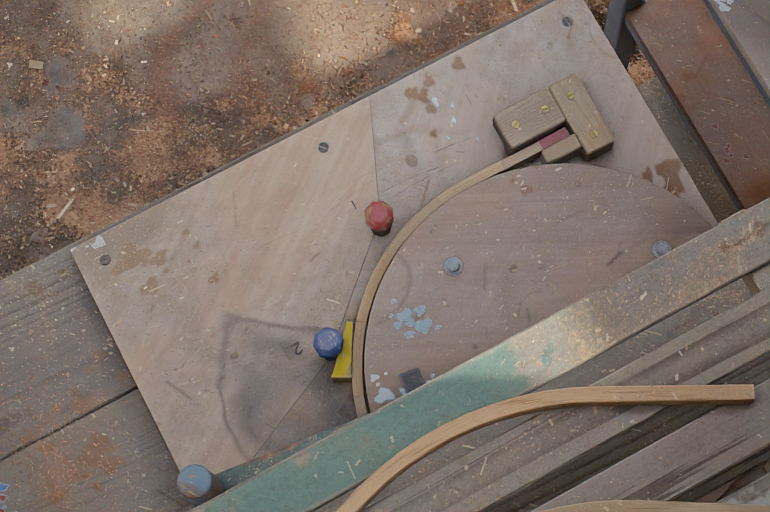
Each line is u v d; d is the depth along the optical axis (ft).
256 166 6.661
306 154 6.673
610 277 6.411
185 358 6.458
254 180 6.646
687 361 4.518
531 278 6.412
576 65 6.767
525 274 6.416
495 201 6.494
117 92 9.736
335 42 9.810
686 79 7.930
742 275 4.591
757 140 7.848
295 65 9.774
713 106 7.893
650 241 6.448
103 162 9.623
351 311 6.503
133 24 9.847
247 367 6.447
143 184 9.587
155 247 6.575
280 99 9.719
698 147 9.146
